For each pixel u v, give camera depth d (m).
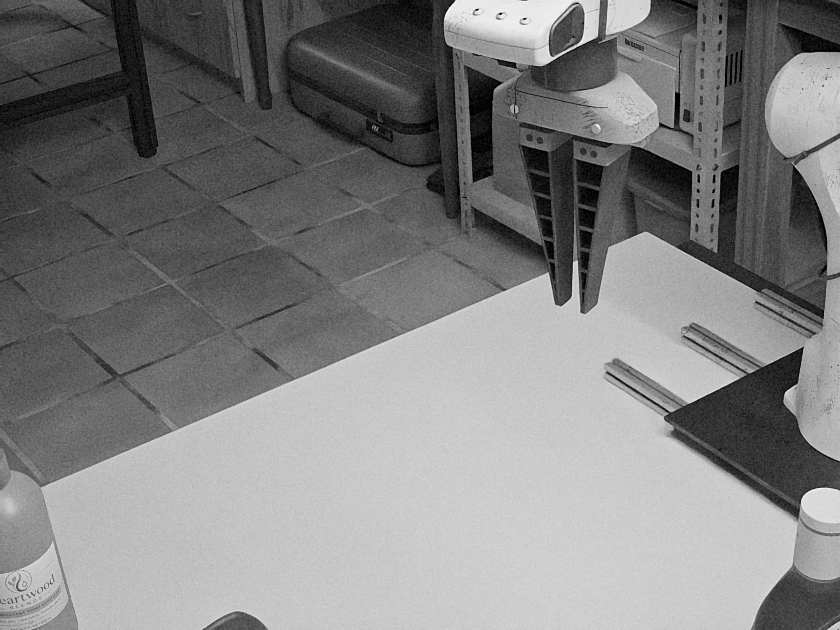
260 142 4.080
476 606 1.479
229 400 3.103
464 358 1.832
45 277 3.554
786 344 1.818
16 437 3.040
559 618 1.459
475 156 3.800
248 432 1.734
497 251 3.534
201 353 3.252
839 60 1.458
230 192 3.852
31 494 1.386
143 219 3.760
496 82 3.899
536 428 1.709
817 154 1.462
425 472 1.655
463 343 1.859
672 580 1.494
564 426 1.709
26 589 1.400
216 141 4.100
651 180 3.143
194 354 3.250
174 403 3.106
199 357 3.239
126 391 3.151
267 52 4.267
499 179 3.482
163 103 4.322
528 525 1.573
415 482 1.642
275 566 1.544
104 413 3.091
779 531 1.544
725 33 2.730
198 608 1.499
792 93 1.465
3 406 3.131
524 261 3.490
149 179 3.938
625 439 1.683
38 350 3.298
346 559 1.546
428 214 3.699
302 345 3.255
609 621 1.452
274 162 3.977
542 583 1.501
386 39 4.044
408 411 1.750
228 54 4.225
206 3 4.225
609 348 1.832
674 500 1.593
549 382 1.781
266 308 3.386
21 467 2.958
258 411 1.766
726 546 1.530
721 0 2.692
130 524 1.611
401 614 1.476
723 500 1.589
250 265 3.546
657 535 1.549
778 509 1.572
